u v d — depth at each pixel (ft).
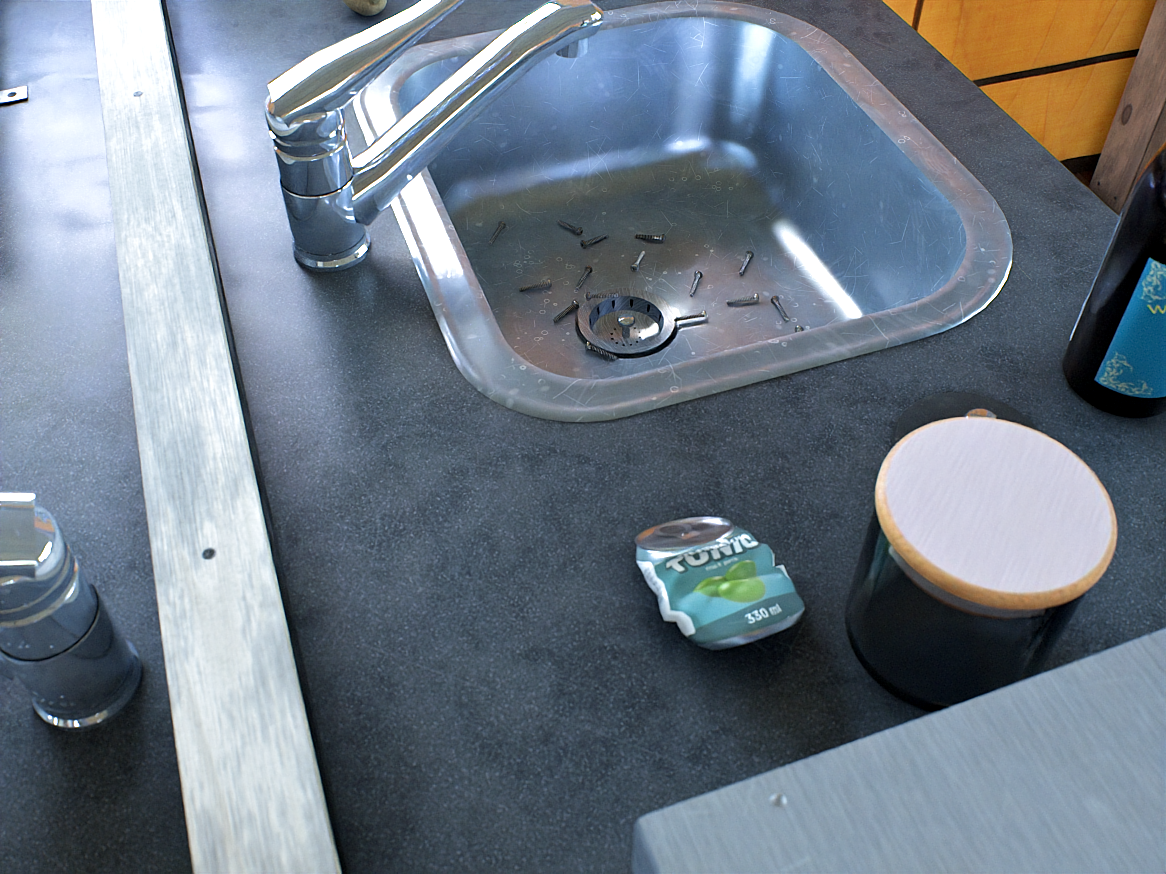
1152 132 7.145
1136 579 1.941
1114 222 2.615
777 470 2.111
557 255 3.306
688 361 2.297
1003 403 2.209
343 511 2.050
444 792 1.691
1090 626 1.879
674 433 2.174
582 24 2.351
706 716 1.774
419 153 2.408
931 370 2.287
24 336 2.367
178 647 1.594
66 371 2.295
